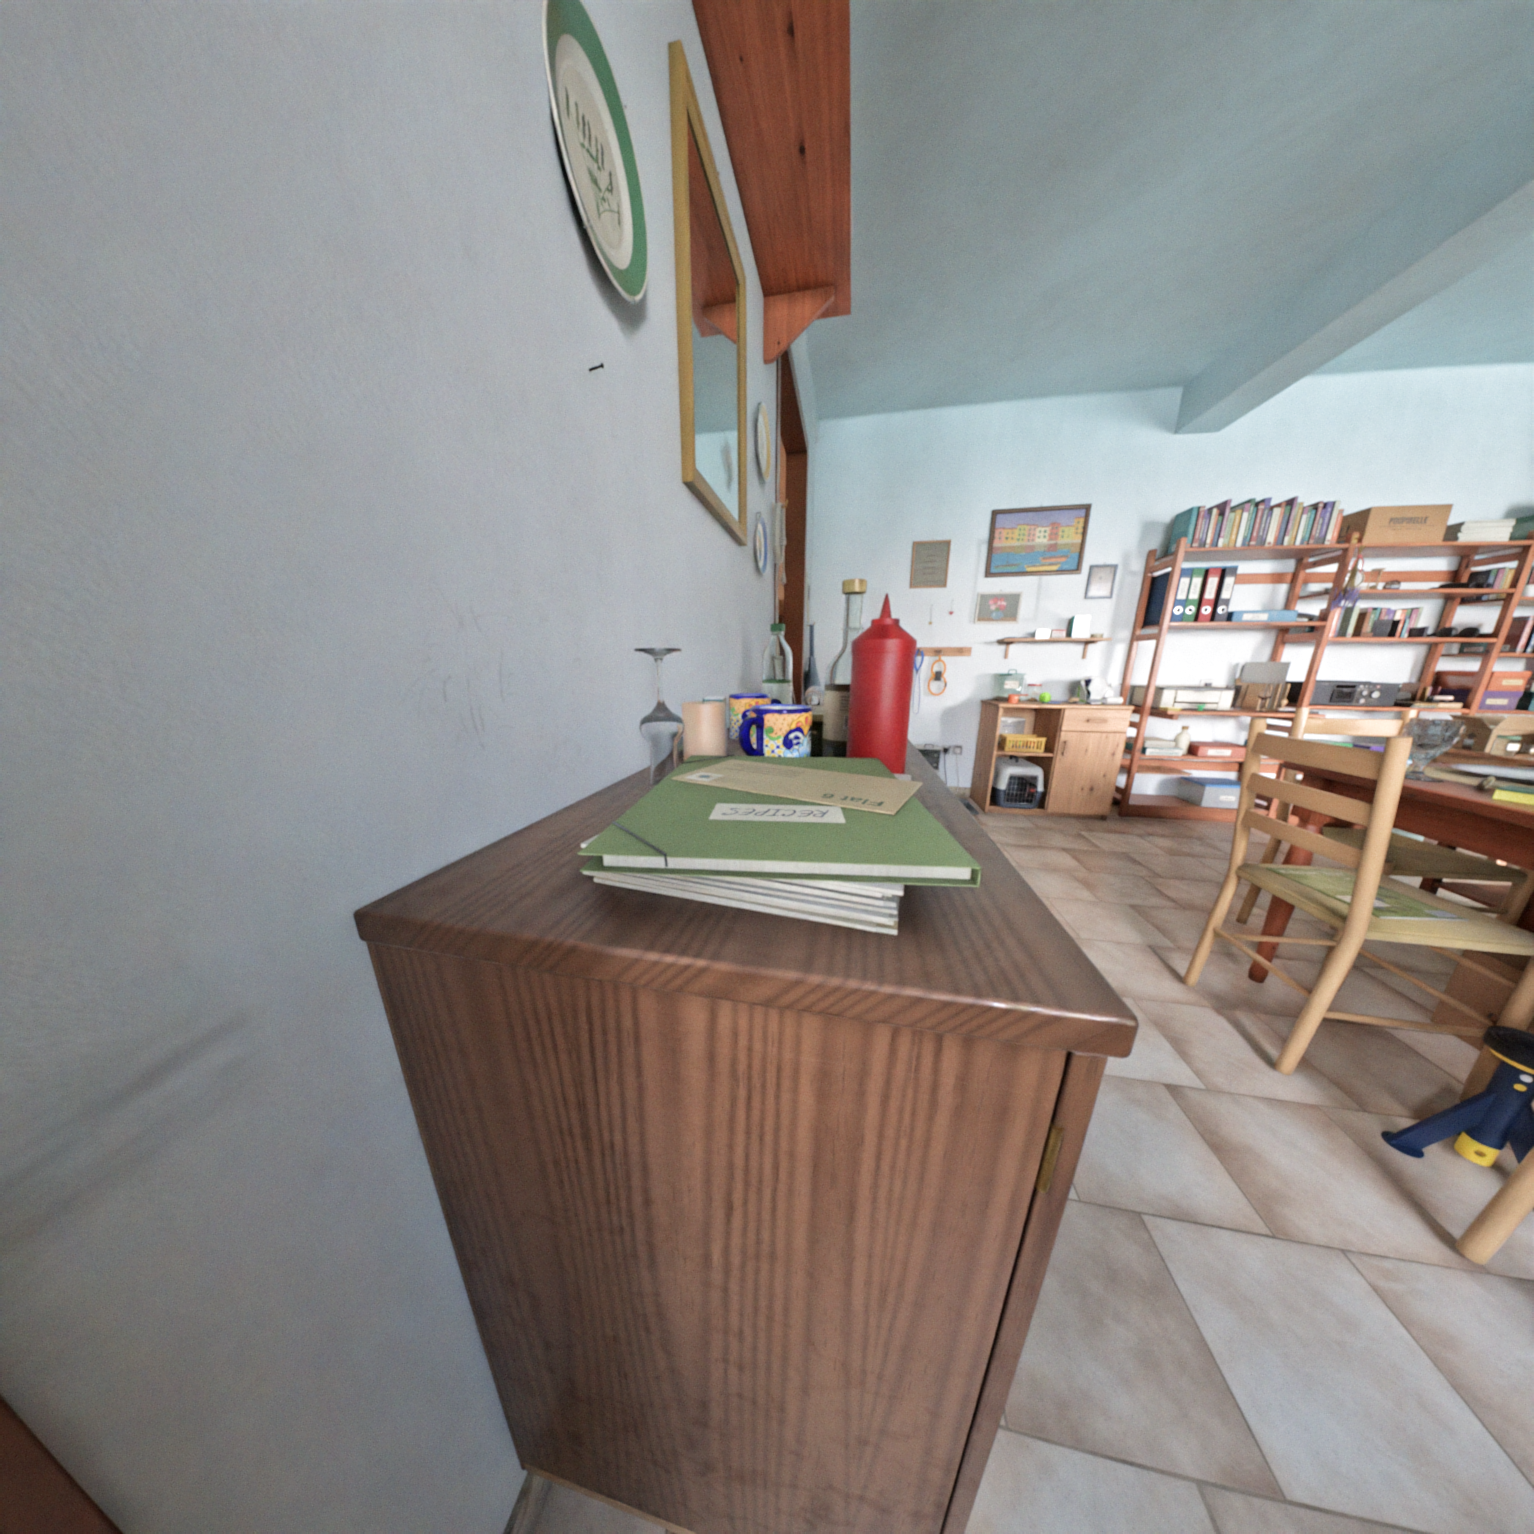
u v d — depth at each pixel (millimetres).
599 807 495
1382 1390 601
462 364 355
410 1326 353
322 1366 288
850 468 3170
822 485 3235
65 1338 183
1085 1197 857
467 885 316
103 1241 194
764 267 1253
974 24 1136
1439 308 2000
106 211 178
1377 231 1618
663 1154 285
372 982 314
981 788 3277
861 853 267
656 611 743
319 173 250
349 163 264
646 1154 288
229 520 226
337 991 291
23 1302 172
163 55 187
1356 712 2907
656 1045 261
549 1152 309
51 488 172
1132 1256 766
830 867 264
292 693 259
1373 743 2809
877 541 3255
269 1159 257
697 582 929
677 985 241
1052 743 3007
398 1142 338
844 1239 271
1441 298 1943
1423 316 2054
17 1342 171
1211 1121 997
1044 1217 238
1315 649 2631
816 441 3156
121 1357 199
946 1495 321
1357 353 2331
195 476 213
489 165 364
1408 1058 1144
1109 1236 795
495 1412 453
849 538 3289
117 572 191
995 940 251
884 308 2128
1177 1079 1104
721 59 800
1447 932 945
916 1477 323
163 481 202
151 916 207
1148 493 2849
